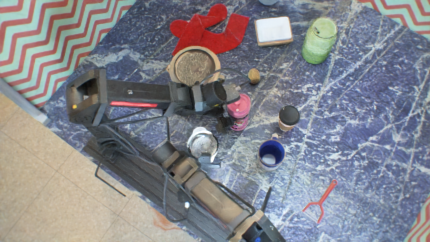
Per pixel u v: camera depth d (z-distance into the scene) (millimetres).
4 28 1092
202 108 1087
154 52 1484
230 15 1526
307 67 1448
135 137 1380
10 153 2141
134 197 2048
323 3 1532
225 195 872
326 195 1286
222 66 1458
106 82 943
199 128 1355
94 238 1989
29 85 1307
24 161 2125
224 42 1482
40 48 1254
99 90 918
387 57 1452
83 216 2025
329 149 1348
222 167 1338
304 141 1360
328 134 1365
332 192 1302
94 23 1415
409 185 1303
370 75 1431
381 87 1415
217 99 1078
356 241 1252
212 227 1238
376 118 1379
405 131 1361
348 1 1532
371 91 1411
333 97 1408
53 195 2063
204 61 1297
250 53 1472
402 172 1317
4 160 2129
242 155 1350
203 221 1244
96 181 2080
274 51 1472
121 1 1478
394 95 1404
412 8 1404
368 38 1479
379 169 1322
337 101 1403
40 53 1267
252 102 1410
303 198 1299
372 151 1342
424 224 1176
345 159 1336
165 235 1984
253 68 1407
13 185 2085
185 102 1053
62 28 1289
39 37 1224
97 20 1420
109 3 1424
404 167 1322
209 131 1351
